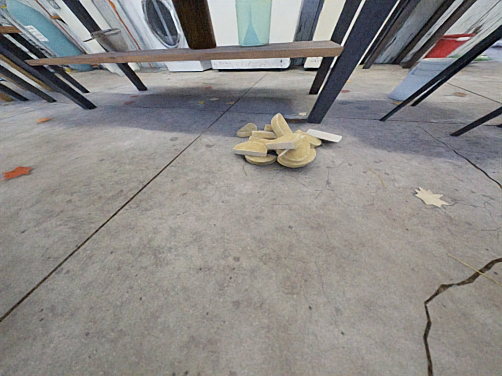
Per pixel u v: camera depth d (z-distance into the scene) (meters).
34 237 0.285
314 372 0.157
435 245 0.242
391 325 0.179
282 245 0.253
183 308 0.200
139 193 0.356
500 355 0.160
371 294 0.201
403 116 0.596
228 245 0.257
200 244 0.261
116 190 0.367
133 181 0.388
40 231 0.294
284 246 0.252
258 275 0.223
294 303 0.198
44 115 0.809
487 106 0.630
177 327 0.187
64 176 0.417
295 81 1.108
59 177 0.415
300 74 1.285
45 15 1.724
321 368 0.159
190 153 0.471
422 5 1.100
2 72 0.799
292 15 1.037
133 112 0.777
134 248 0.261
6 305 0.211
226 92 0.975
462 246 0.239
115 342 0.180
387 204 0.302
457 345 0.166
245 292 0.209
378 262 0.228
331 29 1.053
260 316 0.190
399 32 1.256
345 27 0.564
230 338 0.178
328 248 0.246
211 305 0.201
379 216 0.284
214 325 0.186
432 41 1.071
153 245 0.263
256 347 0.172
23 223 0.310
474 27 1.146
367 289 0.205
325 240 0.256
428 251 0.236
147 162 0.447
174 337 0.181
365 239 0.254
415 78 0.635
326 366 0.160
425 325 0.178
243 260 0.239
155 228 0.287
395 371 0.155
